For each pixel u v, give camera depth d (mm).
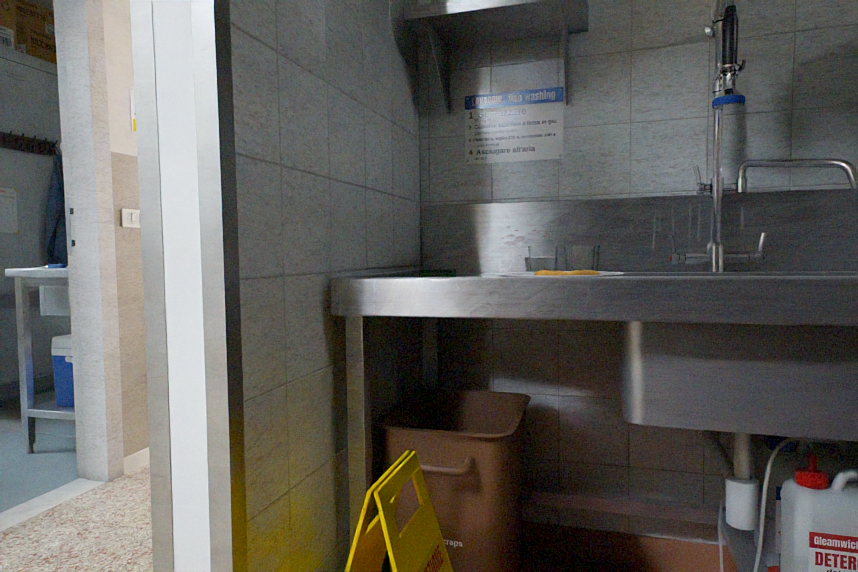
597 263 1737
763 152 1632
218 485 949
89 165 2465
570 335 1807
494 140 1835
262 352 1032
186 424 962
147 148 951
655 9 1689
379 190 1569
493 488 1281
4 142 3970
